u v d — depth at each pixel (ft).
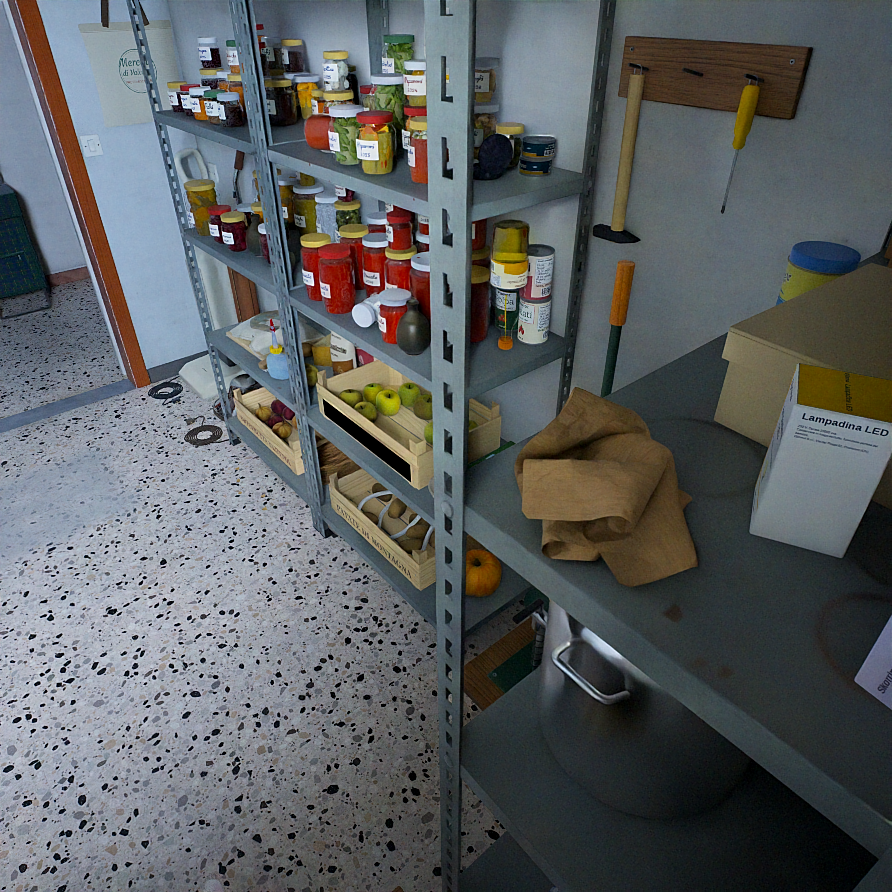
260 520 7.978
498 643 6.354
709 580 1.455
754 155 3.647
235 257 6.814
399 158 4.930
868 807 1.053
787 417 1.418
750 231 3.824
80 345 11.878
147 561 7.426
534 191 4.151
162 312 10.342
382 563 6.833
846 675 1.253
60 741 5.661
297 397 6.727
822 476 1.419
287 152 5.141
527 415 6.042
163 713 5.876
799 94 3.342
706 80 3.643
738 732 1.217
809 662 1.278
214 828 5.070
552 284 5.191
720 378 2.188
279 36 6.848
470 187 1.367
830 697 1.215
